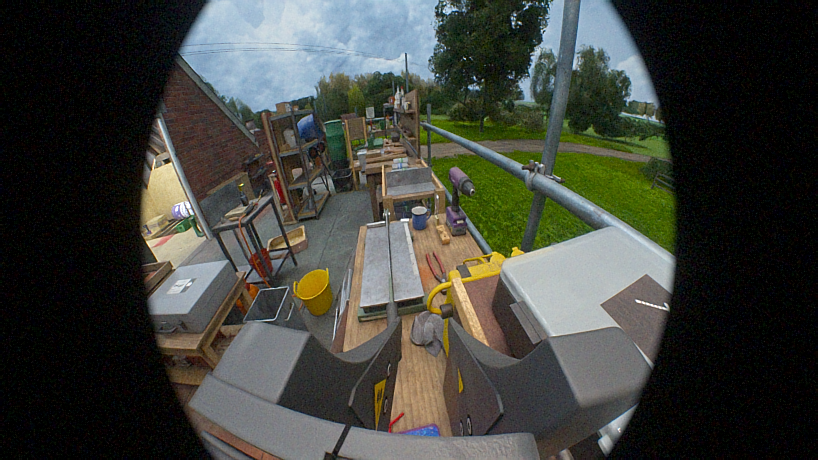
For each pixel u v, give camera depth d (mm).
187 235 3023
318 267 2094
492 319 212
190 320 685
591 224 379
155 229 3447
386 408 83
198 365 967
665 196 8182
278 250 2033
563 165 13103
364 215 3018
